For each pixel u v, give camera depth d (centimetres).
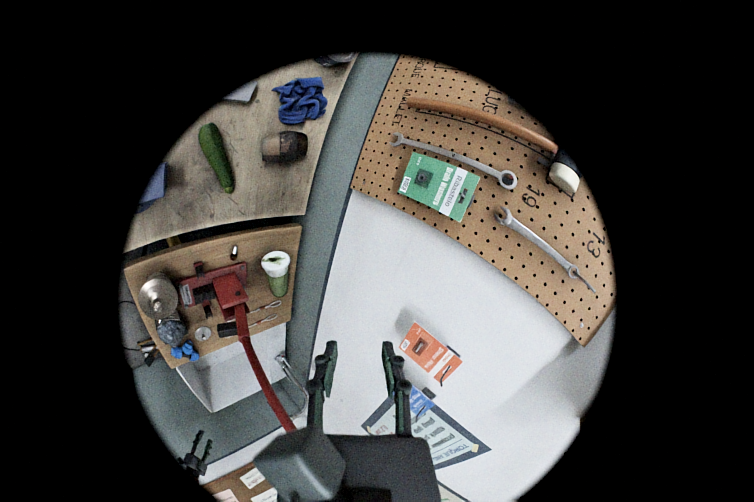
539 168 19.1
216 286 46.2
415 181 31.4
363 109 37.2
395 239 45.3
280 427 121.7
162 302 32.2
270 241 58.9
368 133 37.2
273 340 95.8
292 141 34.8
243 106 24.6
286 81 25.6
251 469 86.7
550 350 27.6
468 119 23.1
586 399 20.9
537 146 17.4
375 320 56.9
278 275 60.1
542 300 25.9
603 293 16.6
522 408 33.3
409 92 26.7
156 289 30.0
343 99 39.1
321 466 5.1
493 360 37.0
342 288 62.3
